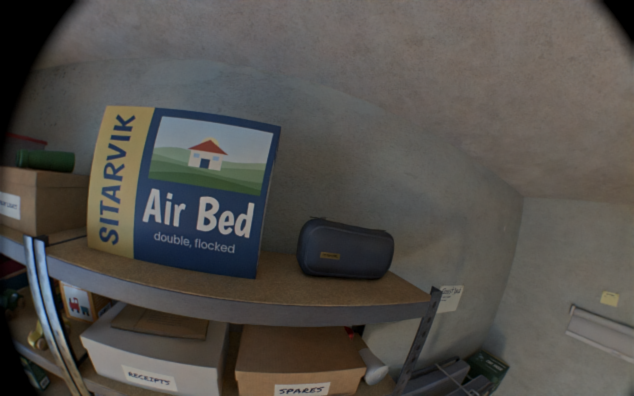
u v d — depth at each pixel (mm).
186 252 270
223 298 231
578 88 180
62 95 191
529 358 781
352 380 363
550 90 237
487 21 175
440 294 367
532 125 384
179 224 261
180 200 257
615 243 447
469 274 886
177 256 264
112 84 283
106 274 163
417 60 339
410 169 666
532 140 451
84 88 234
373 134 600
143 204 233
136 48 260
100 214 199
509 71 258
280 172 522
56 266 118
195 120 246
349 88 518
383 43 313
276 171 518
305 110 518
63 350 111
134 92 325
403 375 375
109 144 190
